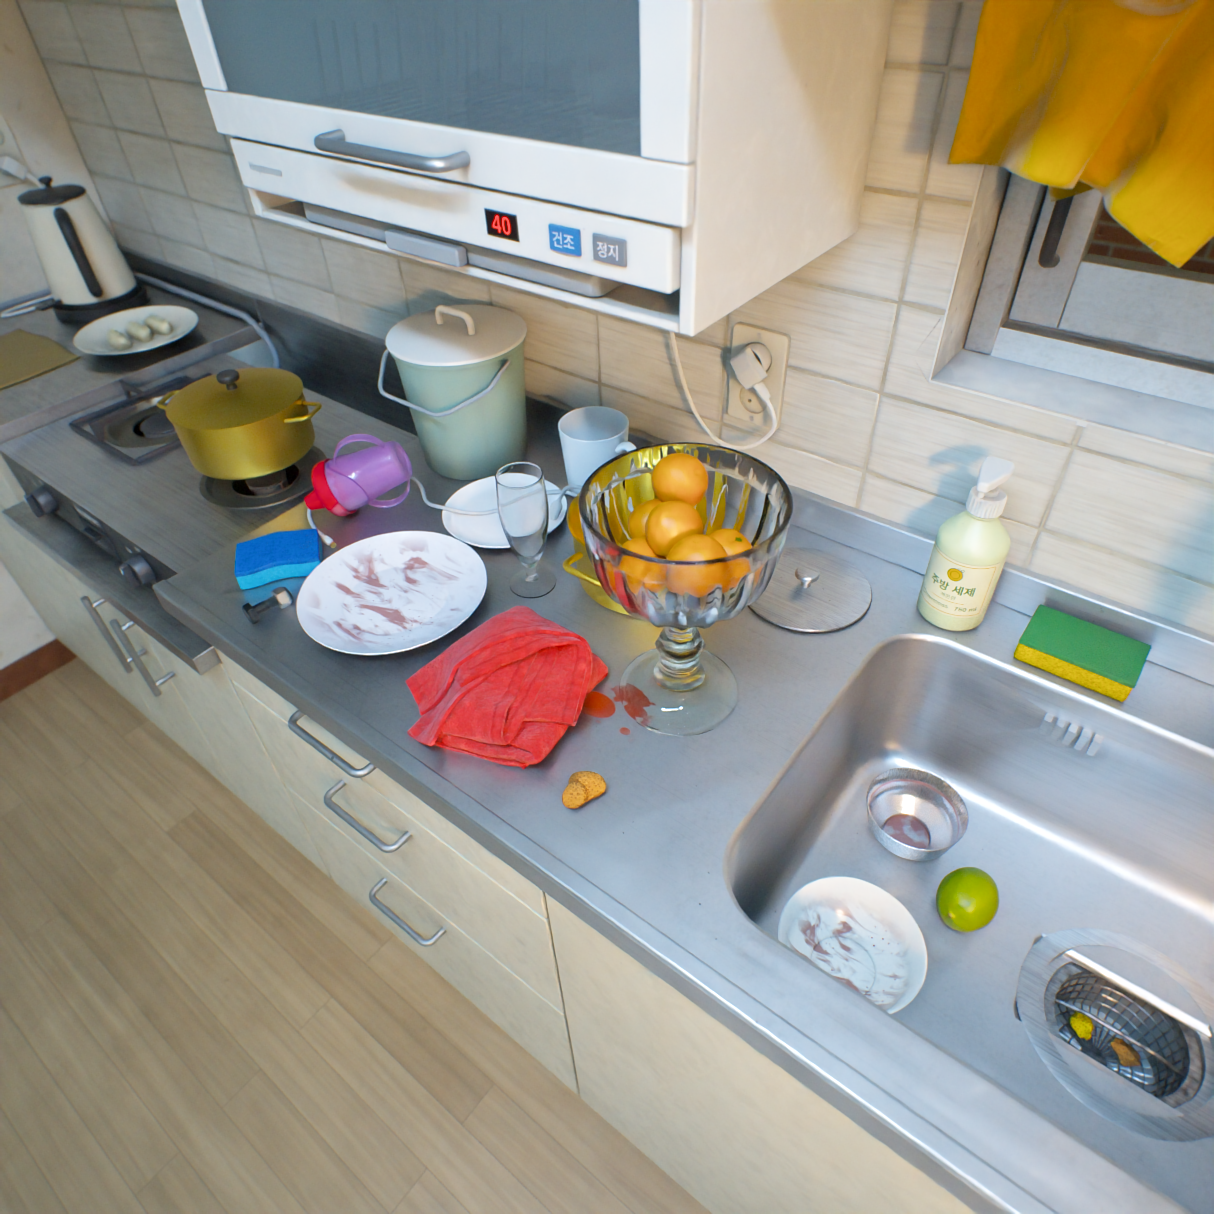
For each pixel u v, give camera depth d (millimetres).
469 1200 1227
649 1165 1252
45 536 1310
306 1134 1299
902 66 707
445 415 1035
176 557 1083
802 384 942
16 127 1615
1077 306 822
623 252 613
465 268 750
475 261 737
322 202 807
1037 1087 738
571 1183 1238
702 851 703
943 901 829
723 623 916
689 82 512
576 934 825
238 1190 1246
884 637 890
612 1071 1031
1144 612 834
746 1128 830
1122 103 533
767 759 774
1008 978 811
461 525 1060
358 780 1016
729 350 979
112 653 1645
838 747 912
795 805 848
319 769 1110
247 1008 1449
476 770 776
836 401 927
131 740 1920
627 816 732
